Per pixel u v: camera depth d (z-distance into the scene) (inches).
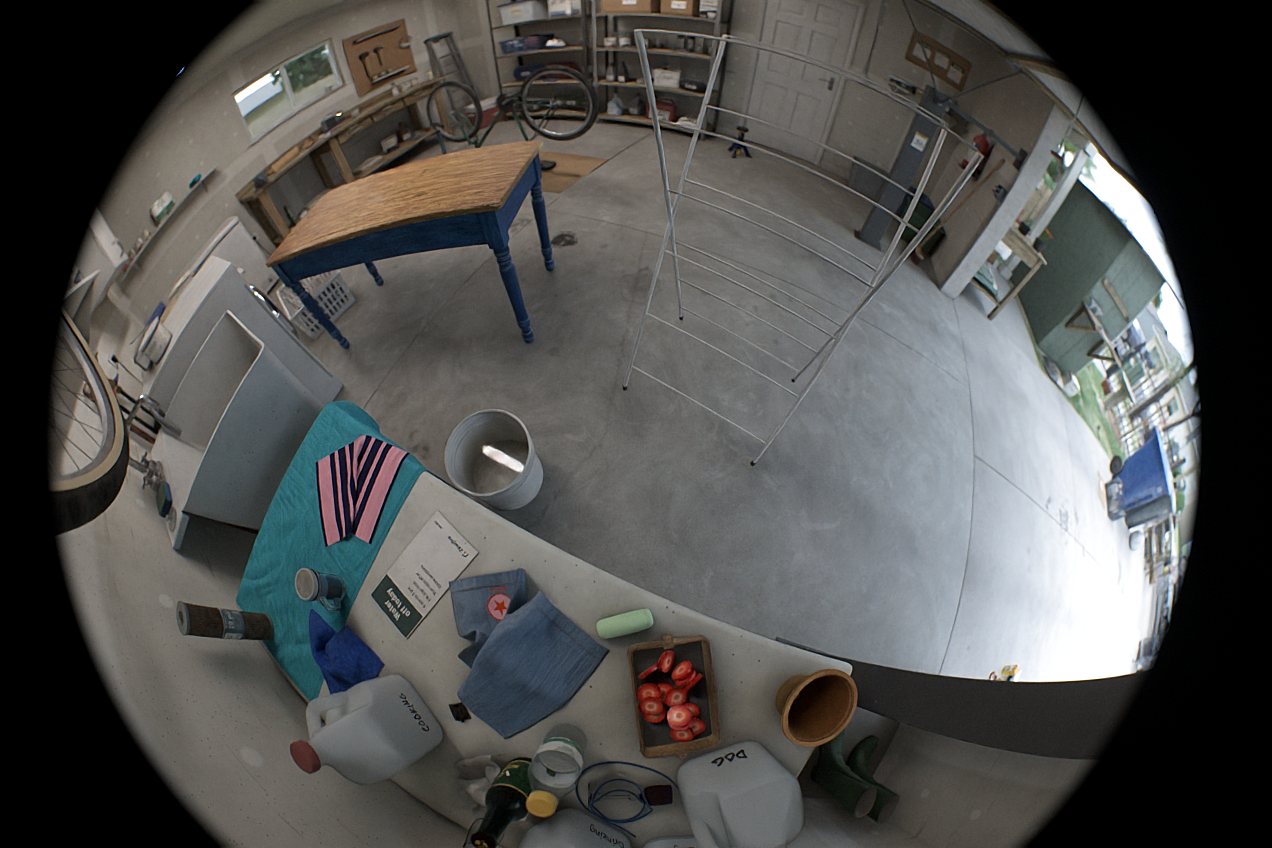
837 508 51.62
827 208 88.43
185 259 43.74
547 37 81.22
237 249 55.76
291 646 17.12
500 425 49.70
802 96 80.18
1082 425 59.74
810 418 57.91
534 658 18.27
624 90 106.53
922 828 13.57
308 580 16.35
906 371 62.93
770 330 65.39
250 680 12.32
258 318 35.03
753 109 95.05
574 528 50.76
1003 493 51.24
